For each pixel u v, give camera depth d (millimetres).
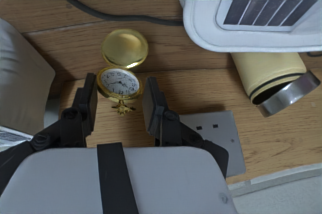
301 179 259
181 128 107
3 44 133
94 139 226
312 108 261
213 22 54
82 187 54
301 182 257
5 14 133
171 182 63
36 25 148
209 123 196
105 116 239
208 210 57
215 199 62
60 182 54
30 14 136
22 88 149
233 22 55
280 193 249
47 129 83
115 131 231
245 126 242
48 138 79
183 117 197
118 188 56
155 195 58
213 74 274
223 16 53
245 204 242
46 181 53
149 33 190
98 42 191
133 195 54
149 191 58
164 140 90
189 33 58
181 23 172
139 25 175
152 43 207
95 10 144
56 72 232
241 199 245
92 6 142
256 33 60
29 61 161
